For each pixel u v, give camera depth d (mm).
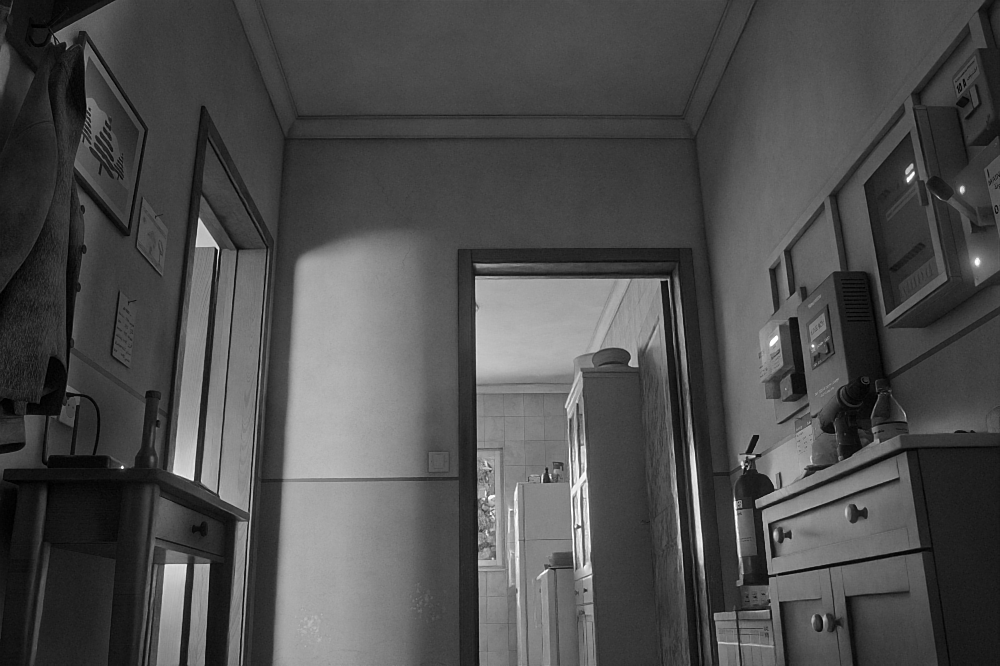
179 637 3267
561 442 8799
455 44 3687
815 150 2779
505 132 4242
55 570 1832
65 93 1642
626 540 4872
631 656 4674
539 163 4214
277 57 3730
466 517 3652
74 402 1914
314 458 3725
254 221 3588
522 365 8294
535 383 8913
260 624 3501
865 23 2400
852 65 2491
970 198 1734
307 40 3636
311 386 3826
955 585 1279
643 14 3522
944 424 2019
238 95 3360
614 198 4166
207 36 2953
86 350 2006
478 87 3990
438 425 3788
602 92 4045
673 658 4138
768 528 1990
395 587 3565
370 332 3914
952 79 1835
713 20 3562
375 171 4174
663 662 4474
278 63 3769
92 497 1629
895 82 2236
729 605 3581
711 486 3724
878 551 1438
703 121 4125
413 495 3688
